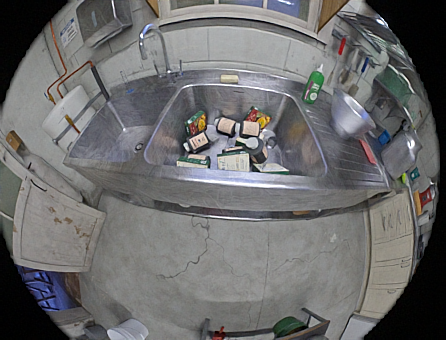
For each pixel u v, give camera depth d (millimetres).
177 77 582
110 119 652
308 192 290
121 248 891
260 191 303
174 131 528
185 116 638
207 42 414
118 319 388
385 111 311
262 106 618
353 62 219
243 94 575
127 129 803
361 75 269
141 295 659
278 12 211
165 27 319
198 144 604
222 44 419
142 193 492
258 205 447
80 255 587
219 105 650
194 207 944
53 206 392
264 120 652
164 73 553
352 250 732
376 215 653
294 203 407
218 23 318
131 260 844
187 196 425
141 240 960
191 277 816
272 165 561
